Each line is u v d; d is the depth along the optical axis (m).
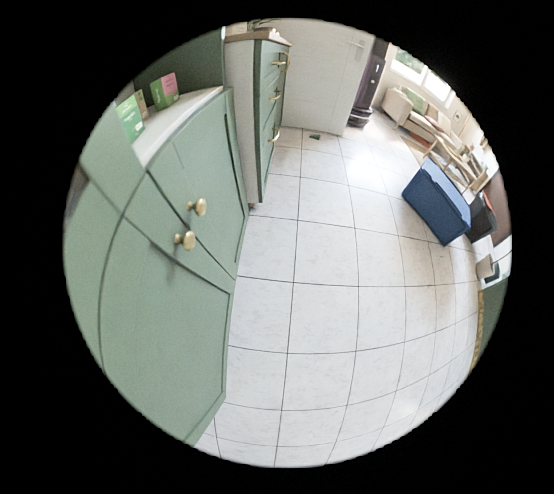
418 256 0.895
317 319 0.716
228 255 0.546
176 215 0.224
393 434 0.334
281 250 0.837
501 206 0.848
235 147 0.438
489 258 0.728
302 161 1.117
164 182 0.176
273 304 0.730
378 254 0.873
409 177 1.232
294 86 0.929
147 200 0.149
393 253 0.885
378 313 0.739
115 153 0.076
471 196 1.510
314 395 0.554
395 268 0.847
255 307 0.717
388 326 0.711
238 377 0.571
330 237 0.889
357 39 0.382
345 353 0.652
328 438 0.407
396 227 0.967
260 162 0.581
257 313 0.707
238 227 0.670
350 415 0.487
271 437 0.411
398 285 0.807
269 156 0.855
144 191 0.140
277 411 0.504
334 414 0.497
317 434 0.429
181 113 0.184
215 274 0.432
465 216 0.713
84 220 0.057
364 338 0.685
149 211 0.157
